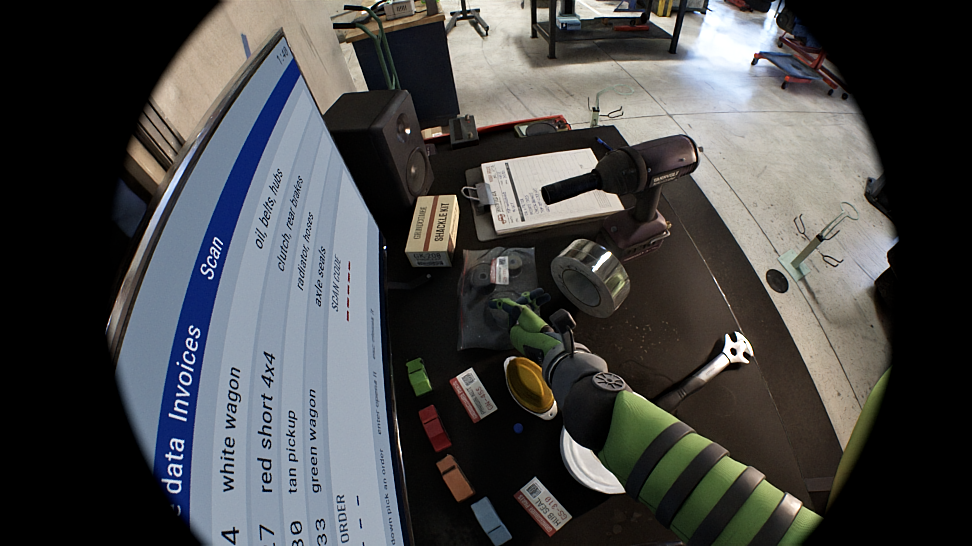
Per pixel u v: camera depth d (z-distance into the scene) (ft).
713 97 9.442
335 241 1.340
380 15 6.861
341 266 1.358
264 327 0.754
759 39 12.934
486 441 1.688
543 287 2.139
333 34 5.409
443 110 8.503
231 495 0.482
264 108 0.872
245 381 0.633
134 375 0.359
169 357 0.440
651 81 9.956
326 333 1.098
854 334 5.044
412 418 1.771
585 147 2.824
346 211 1.531
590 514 1.456
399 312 2.116
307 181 1.149
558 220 2.351
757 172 7.488
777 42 12.946
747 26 13.995
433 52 7.073
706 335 1.885
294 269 0.966
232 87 0.705
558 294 2.106
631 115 8.851
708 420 1.630
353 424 1.117
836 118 9.075
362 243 1.691
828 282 5.704
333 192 1.399
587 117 8.845
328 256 1.244
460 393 1.829
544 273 2.191
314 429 0.861
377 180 2.137
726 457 0.712
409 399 1.827
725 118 8.781
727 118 8.783
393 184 2.145
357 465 1.046
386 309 1.893
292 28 3.644
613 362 1.858
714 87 9.819
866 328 5.063
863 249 6.050
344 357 1.197
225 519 0.444
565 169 2.612
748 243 6.357
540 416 1.720
